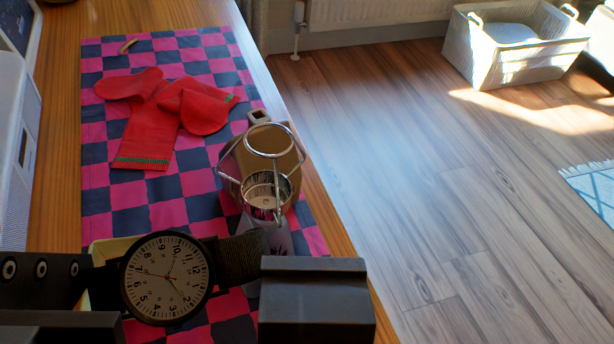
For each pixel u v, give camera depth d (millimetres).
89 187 483
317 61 2052
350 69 2031
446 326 1195
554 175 1656
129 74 632
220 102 586
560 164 1703
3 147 423
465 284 1292
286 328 89
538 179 1633
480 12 2114
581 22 2249
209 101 580
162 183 496
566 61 2047
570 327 1227
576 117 1930
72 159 510
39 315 83
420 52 2195
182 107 565
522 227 1464
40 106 547
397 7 2003
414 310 1220
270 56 2046
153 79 598
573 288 1317
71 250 428
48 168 497
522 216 1498
